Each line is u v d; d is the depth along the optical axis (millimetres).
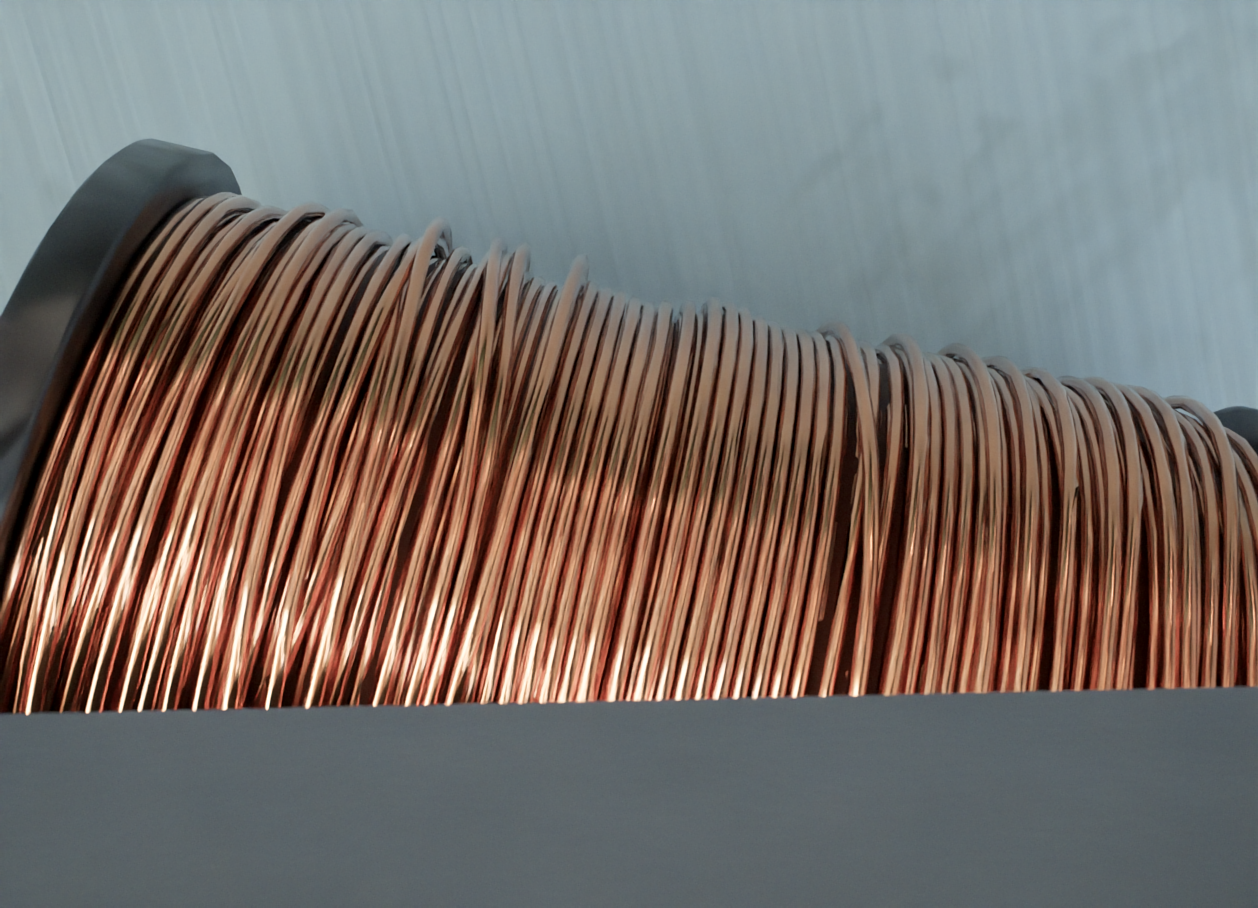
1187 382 153
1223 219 149
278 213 125
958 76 147
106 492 101
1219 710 62
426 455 106
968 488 109
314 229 116
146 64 149
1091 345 152
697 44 147
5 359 101
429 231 117
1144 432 117
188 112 150
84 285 105
